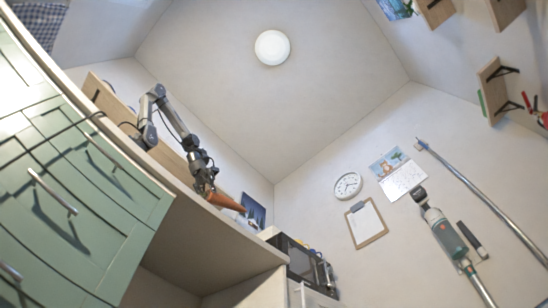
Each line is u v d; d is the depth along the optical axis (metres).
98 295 0.253
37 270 0.192
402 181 1.210
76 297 0.220
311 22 1.641
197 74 1.839
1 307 0.116
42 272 0.197
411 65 1.634
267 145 2.206
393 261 0.917
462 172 0.928
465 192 0.850
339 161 1.870
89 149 0.412
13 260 0.166
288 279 0.714
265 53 1.630
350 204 1.423
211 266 0.750
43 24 0.535
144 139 0.621
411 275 0.799
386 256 0.965
